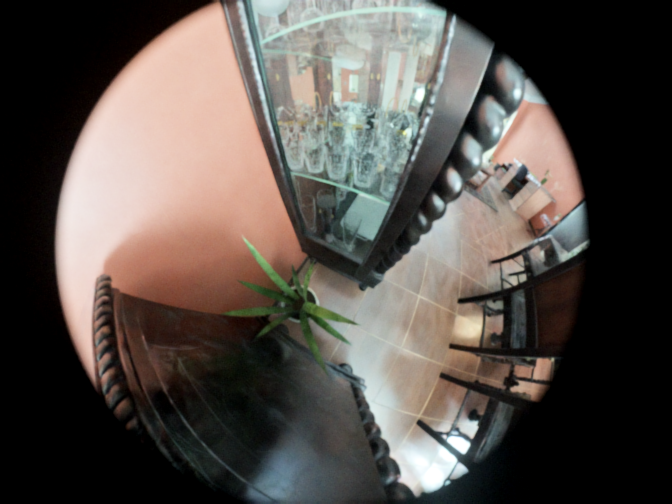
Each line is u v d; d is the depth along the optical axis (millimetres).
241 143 272
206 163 224
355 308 894
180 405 55
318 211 793
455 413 356
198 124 161
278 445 74
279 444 76
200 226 280
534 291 232
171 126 119
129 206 112
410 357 676
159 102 75
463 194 1475
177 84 78
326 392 271
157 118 90
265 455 53
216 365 161
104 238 78
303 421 138
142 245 156
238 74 148
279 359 338
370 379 640
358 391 344
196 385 96
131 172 95
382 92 1458
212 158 231
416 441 315
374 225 718
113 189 76
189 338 167
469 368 517
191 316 228
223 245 373
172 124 119
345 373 476
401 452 287
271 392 181
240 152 285
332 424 151
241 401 122
